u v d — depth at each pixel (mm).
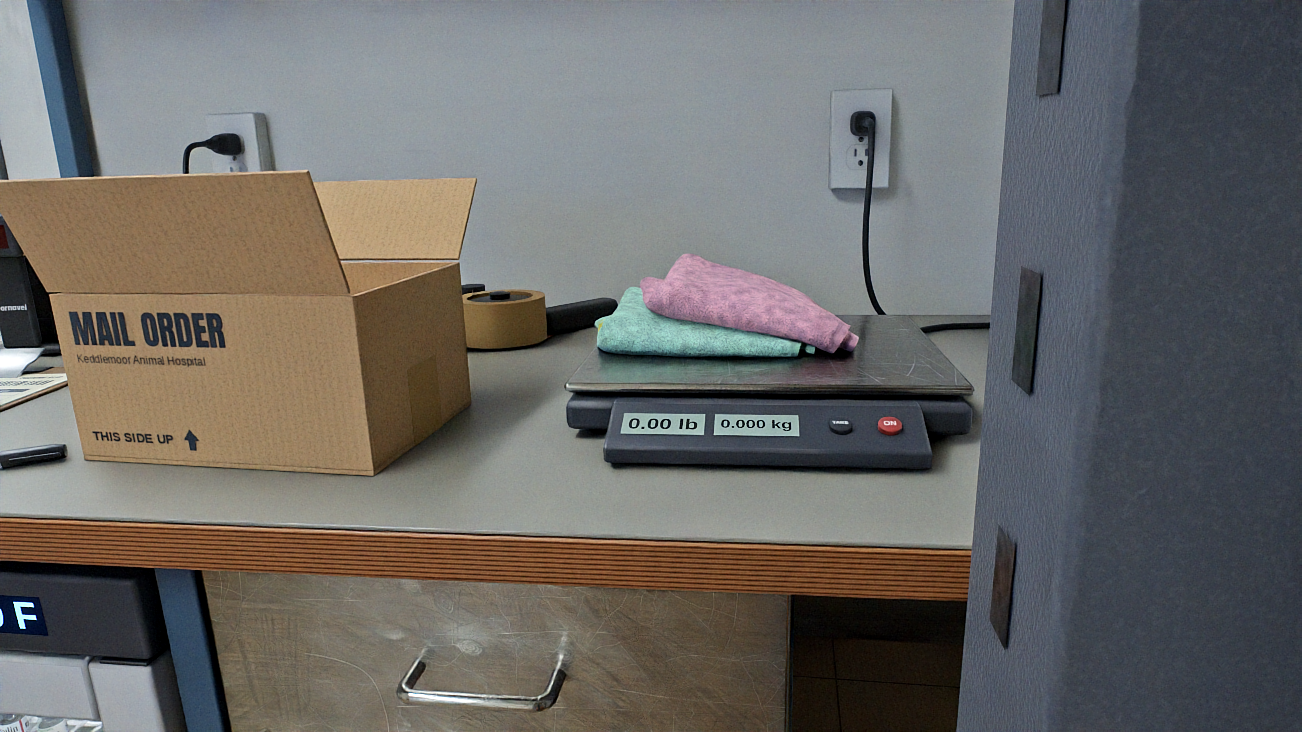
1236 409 89
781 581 462
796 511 492
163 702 574
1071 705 100
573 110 1053
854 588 458
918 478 536
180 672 571
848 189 1035
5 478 579
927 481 530
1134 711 99
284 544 498
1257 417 89
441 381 665
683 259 784
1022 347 110
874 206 1037
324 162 1111
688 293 691
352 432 559
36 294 984
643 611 515
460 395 702
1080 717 101
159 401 584
